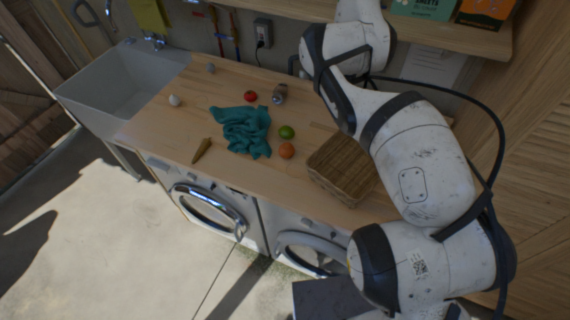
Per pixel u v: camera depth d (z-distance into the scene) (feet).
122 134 4.000
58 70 7.262
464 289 1.178
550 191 2.665
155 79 5.839
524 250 3.451
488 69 3.196
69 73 7.526
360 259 1.206
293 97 4.350
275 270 5.790
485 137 2.585
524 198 2.880
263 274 5.751
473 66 3.512
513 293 4.341
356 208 3.237
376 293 1.171
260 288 5.598
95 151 7.752
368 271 1.169
